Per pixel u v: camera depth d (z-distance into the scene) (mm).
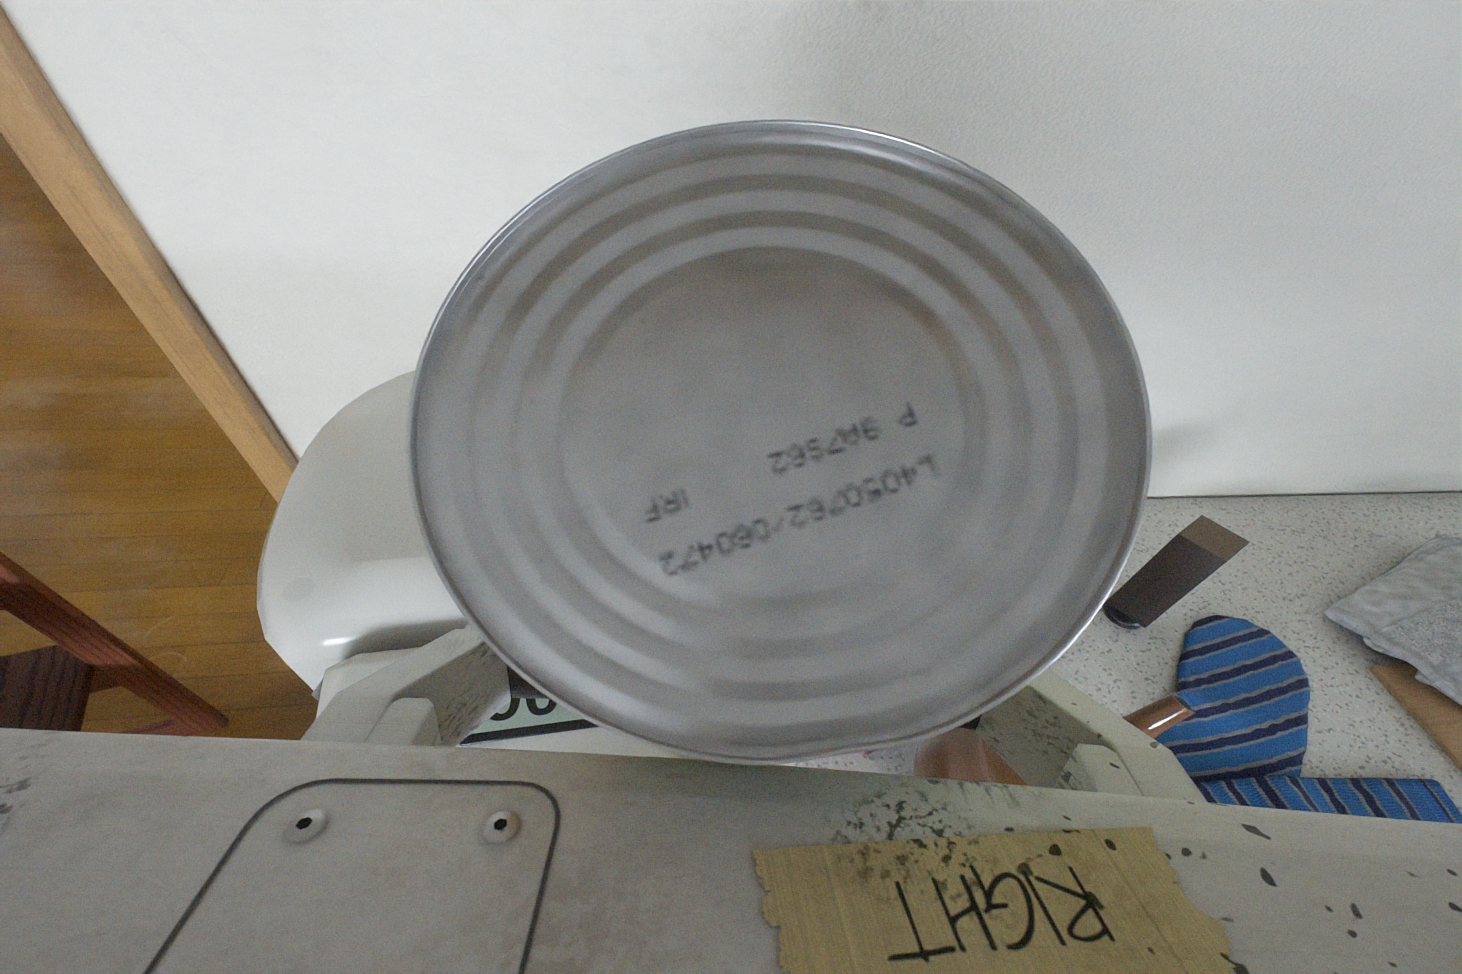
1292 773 466
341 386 460
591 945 65
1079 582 69
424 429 74
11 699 986
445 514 72
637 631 70
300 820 73
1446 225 438
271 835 72
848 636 69
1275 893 74
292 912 66
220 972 61
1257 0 330
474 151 350
